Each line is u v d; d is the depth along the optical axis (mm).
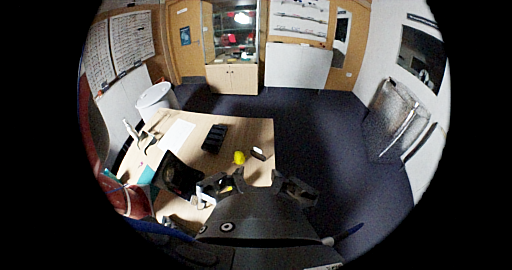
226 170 309
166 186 148
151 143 291
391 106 648
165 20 1405
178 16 1468
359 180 640
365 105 1808
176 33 1685
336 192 621
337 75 2128
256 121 521
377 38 1229
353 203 442
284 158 1032
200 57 2055
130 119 765
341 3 1243
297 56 1678
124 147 569
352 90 2314
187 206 160
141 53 1000
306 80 1913
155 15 1061
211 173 289
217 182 97
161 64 1695
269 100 1911
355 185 610
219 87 1865
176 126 439
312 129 1367
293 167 938
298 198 81
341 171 808
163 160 178
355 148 1016
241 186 85
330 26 1566
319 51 1600
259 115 1590
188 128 443
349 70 2030
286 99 1951
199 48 1941
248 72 1704
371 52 1514
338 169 838
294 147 1146
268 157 366
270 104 1817
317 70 1793
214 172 295
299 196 84
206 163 318
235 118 531
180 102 1736
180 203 158
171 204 138
